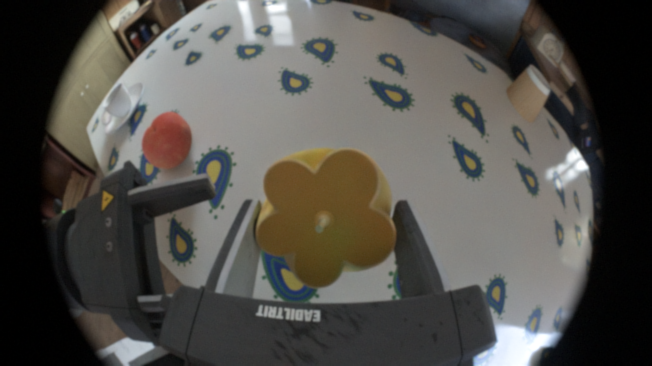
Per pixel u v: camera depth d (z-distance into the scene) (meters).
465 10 0.733
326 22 0.422
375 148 0.294
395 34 0.401
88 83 0.762
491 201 0.259
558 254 0.207
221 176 0.288
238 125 0.317
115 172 0.099
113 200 0.087
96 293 0.060
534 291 0.195
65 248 0.055
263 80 0.350
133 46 1.195
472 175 0.275
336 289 0.233
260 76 0.355
